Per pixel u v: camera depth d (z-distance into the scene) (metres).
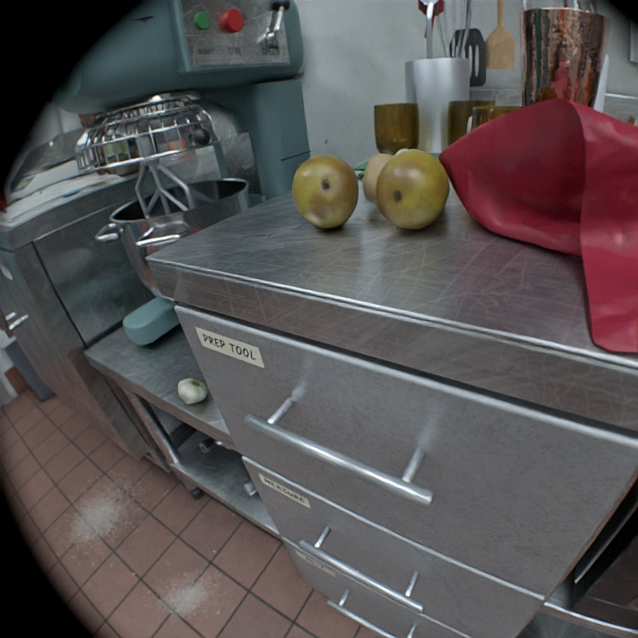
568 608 0.363
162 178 0.838
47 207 0.634
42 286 0.648
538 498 0.233
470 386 0.220
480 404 0.212
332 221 0.305
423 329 0.202
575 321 0.183
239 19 0.471
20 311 0.805
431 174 0.263
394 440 0.275
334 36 0.750
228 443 0.550
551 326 0.181
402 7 0.657
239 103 0.638
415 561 0.386
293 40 0.618
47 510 1.044
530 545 0.267
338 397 0.280
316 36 0.767
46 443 1.295
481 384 0.204
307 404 0.309
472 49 0.598
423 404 0.237
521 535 0.266
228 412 0.404
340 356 0.254
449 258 0.256
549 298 0.203
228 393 0.376
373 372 0.244
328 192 0.287
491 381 0.199
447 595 0.402
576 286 0.212
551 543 0.254
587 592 0.318
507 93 0.649
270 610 0.828
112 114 0.461
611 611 0.317
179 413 0.594
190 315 0.325
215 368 0.358
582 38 0.291
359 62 0.761
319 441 0.335
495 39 0.577
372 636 0.773
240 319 0.304
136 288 0.845
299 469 0.394
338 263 0.263
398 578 0.443
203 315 0.316
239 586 0.877
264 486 0.487
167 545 0.968
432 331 0.200
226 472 0.950
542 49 0.315
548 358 0.174
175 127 0.450
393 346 0.221
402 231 0.308
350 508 0.387
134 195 0.785
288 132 0.685
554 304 0.197
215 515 1.046
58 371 0.901
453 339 0.196
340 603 0.569
